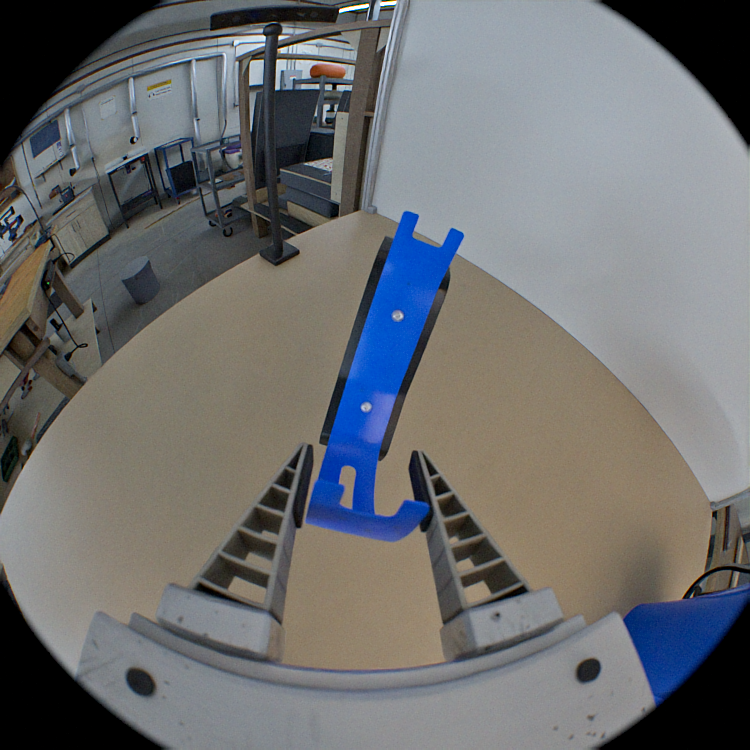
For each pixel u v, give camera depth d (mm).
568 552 247
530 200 363
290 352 349
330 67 1225
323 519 76
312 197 1265
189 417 276
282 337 359
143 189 2022
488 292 491
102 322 1250
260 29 1085
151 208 2244
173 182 2010
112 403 255
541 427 345
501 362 397
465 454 309
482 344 411
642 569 218
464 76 244
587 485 302
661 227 213
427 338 165
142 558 170
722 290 160
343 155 890
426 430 319
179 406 280
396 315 156
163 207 2242
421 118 359
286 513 65
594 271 361
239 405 297
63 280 753
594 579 221
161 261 1654
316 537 236
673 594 166
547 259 417
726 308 164
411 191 506
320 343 363
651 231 232
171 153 1979
